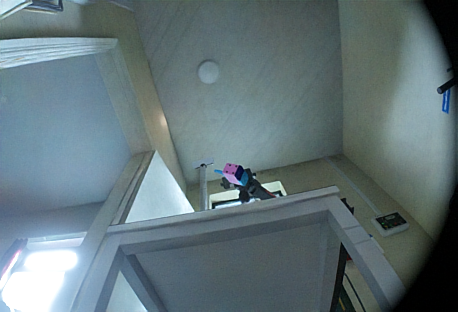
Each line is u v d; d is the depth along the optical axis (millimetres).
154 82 2596
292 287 708
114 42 1623
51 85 2602
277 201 574
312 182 2584
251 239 614
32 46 791
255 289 708
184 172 3069
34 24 833
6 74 2537
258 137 2863
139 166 1759
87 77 2570
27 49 765
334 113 2733
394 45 1629
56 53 976
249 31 2380
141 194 1438
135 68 2036
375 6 1710
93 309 408
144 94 2141
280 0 2252
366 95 2179
